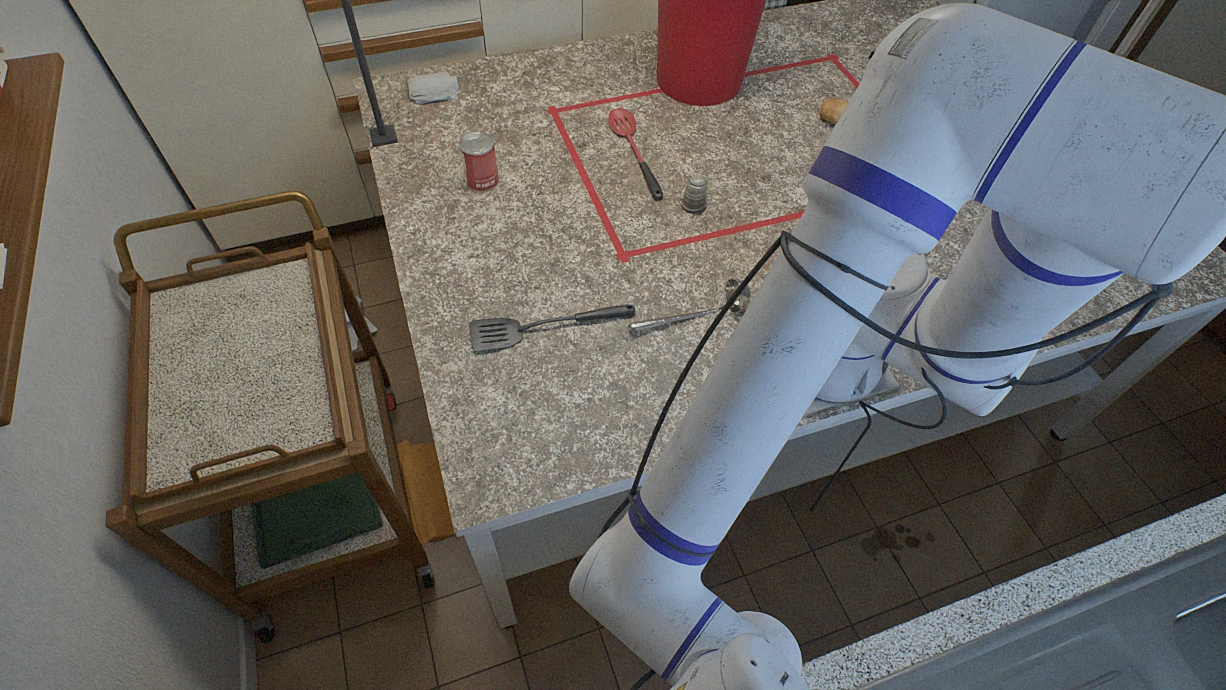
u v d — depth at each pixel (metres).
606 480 1.195
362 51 1.515
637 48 1.955
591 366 1.330
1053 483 1.982
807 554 1.846
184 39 1.756
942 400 1.071
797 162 1.688
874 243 0.587
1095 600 0.887
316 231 1.529
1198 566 0.917
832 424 1.338
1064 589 0.898
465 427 1.248
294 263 1.512
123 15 1.670
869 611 1.765
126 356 1.459
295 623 1.716
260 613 1.627
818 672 0.834
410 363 2.168
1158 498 1.963
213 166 2.049
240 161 2.065
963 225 1.575
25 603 0.957
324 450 1.250
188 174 2.042
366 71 1.552
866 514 1.915
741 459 0.656
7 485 0.986
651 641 0.703
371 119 1.746
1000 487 1.971
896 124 0.554
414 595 1.762
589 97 1.819
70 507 1.119
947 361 0.978
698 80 1.742
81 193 1.458
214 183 2.092
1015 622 0.871
